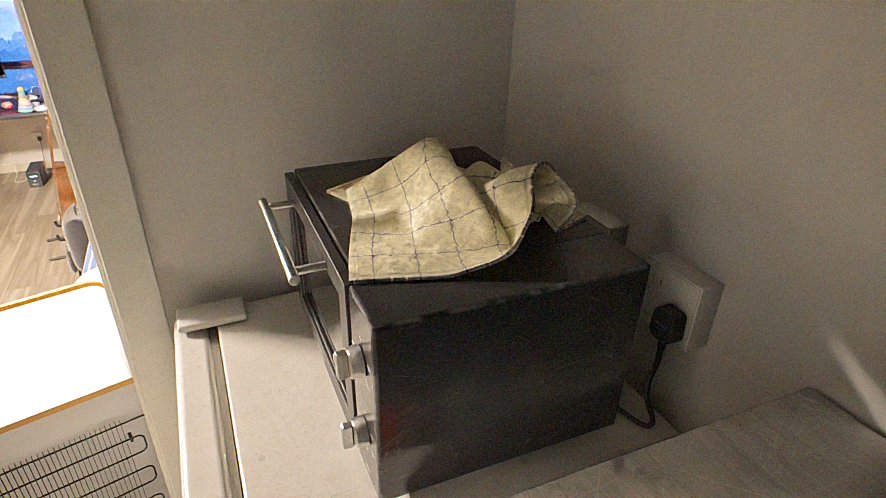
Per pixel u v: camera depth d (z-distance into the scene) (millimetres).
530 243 614
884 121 461
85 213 821
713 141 617
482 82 964
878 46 455
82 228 3693
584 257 589
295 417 718
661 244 717
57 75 722
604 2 733
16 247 4197
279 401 742
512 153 1017
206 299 956
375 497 618
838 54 484
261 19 793
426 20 880
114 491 1507
